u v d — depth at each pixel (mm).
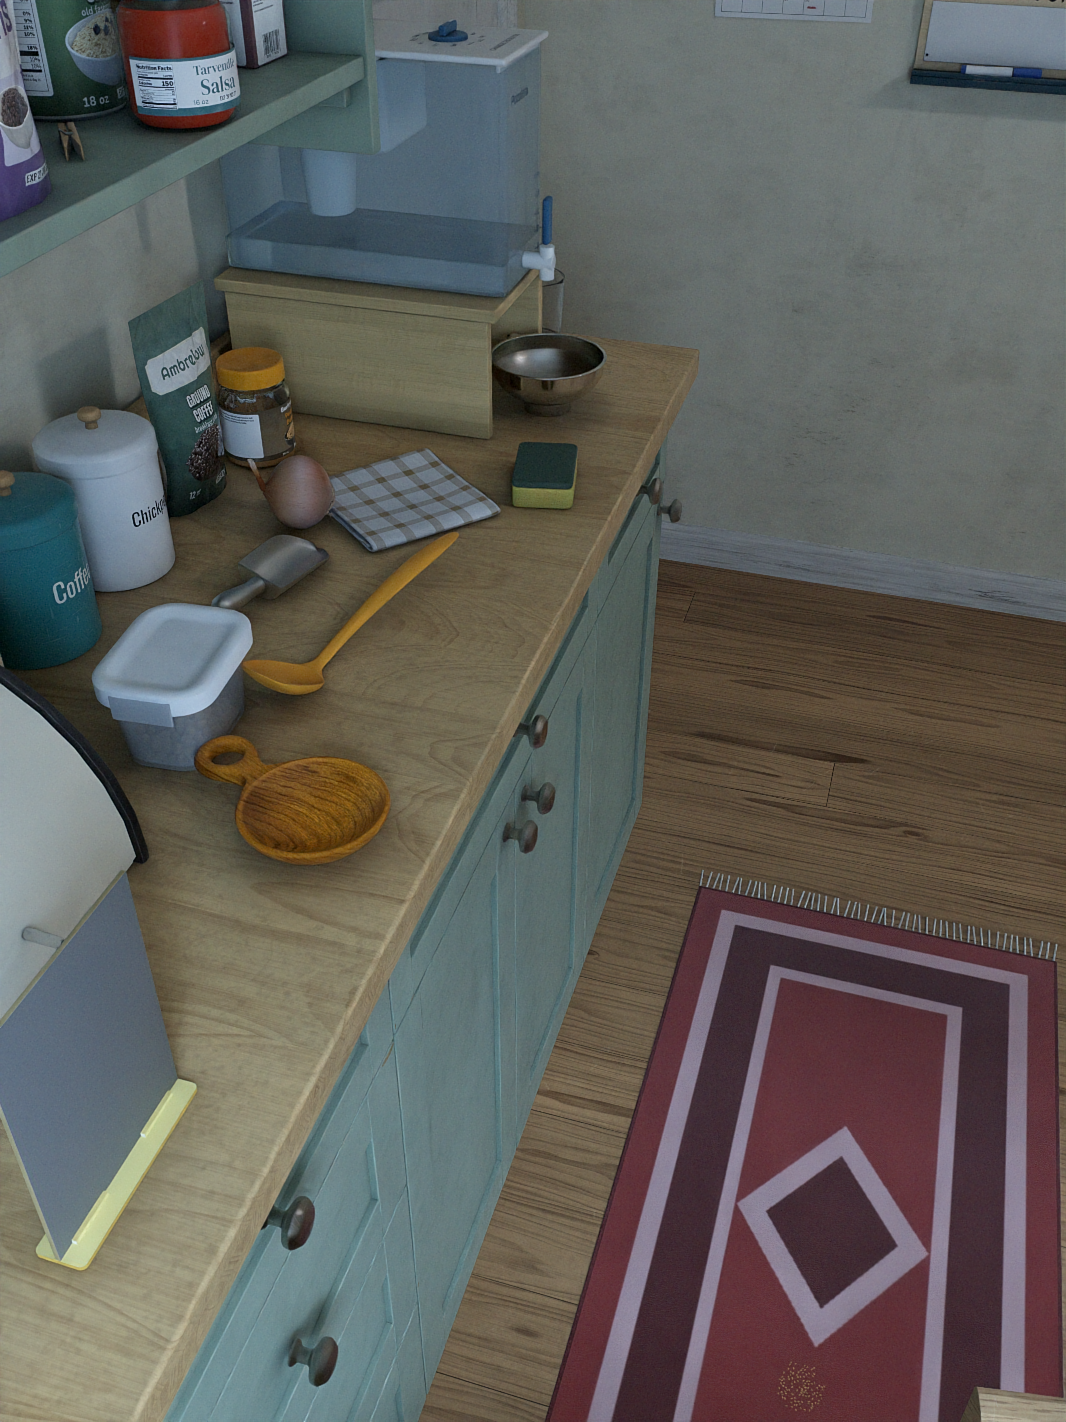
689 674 2741
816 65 2425
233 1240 744
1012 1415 682
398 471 1455
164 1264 727
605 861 2043
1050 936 2164
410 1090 1176
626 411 1607
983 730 2598
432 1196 1326
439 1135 1337
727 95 2498
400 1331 1299
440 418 1543
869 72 2407
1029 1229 1742
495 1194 1641
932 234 2536
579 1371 1590
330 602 1262
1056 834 2360
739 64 2462
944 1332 1631
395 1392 1326
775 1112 1884
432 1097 1283
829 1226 1744
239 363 1431
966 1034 1997
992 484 2789
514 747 1332
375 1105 1081
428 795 1041
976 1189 1789
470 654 1195
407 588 1283
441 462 1471
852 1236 1733
